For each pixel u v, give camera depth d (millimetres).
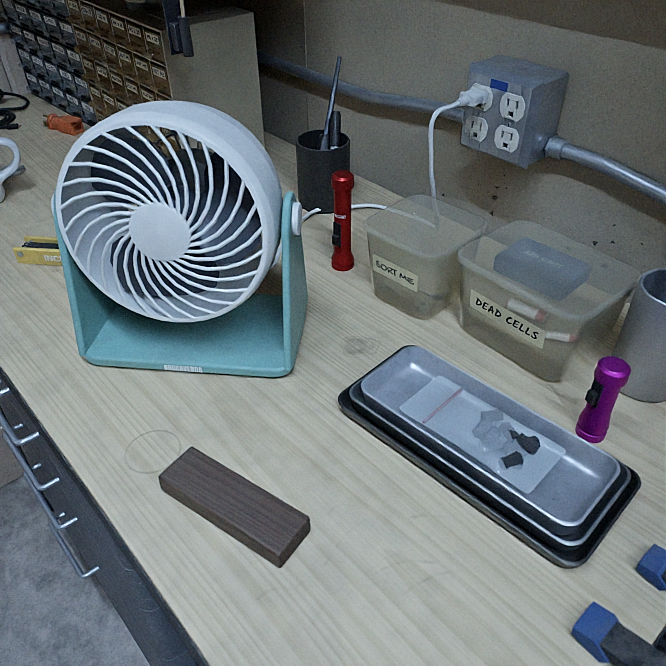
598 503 532
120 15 921
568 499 532
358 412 621
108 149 576
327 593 480
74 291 642
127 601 1086
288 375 668
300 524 502
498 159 858
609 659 434
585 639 441
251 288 602
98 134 540
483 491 524
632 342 610
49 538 1707
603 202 769
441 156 933
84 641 1495
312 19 1018
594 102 726
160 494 551
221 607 472
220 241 604
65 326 736
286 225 587
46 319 746
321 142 931
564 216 818
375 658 443
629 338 613
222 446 592
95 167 600
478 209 923
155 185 585
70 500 1097
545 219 842
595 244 802
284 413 625
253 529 499
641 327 595
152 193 609
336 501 544
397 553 505
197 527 525
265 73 1174
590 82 719
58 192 572
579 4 693
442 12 828
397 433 578
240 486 531
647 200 728
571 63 727
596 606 457
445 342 709
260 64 1174
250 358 666
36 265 837
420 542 513
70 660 1463
